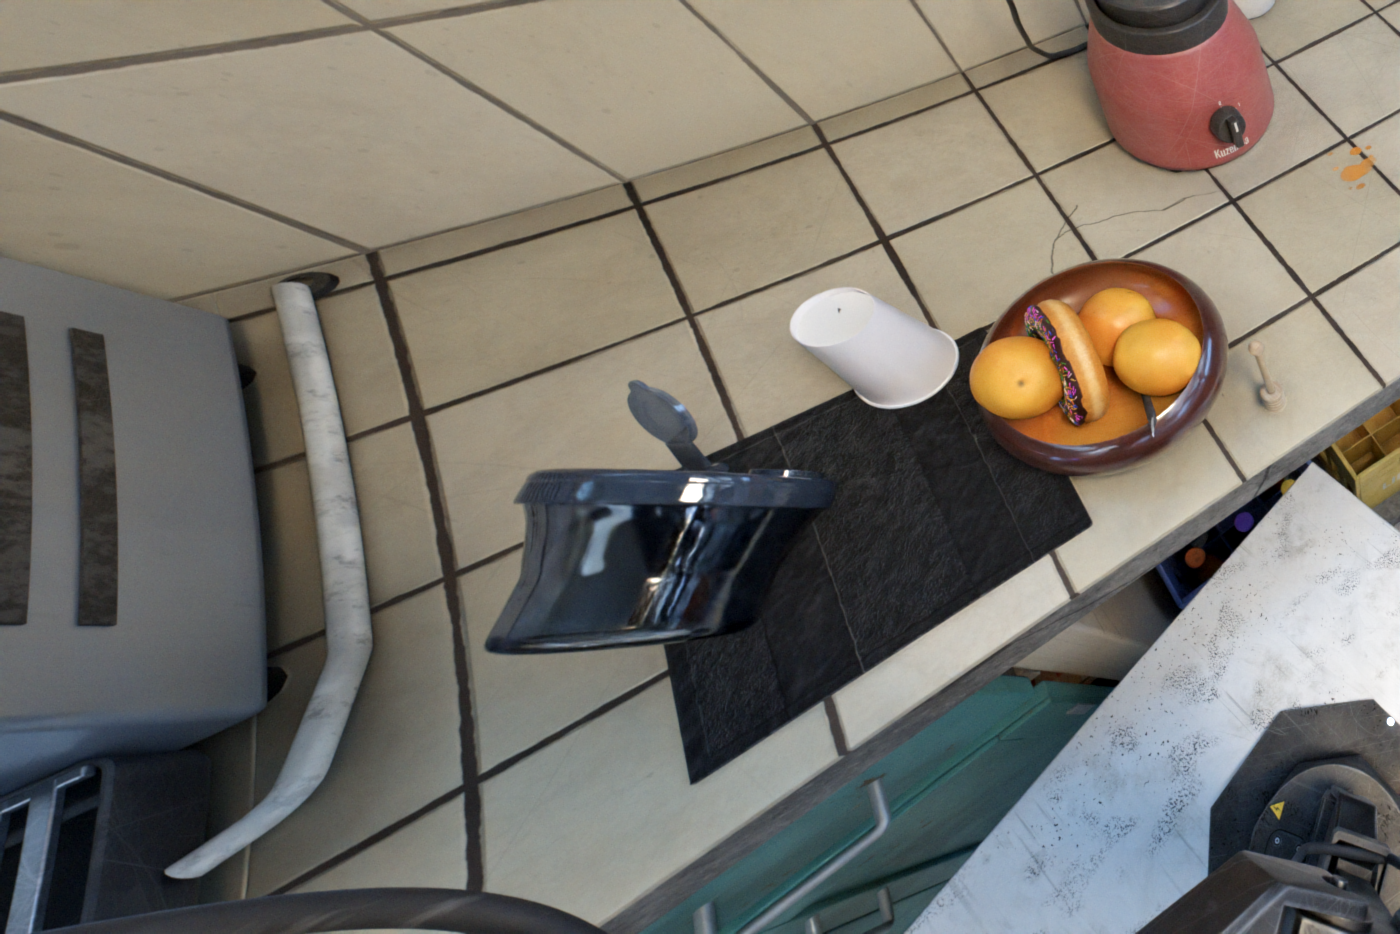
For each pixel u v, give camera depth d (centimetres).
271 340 65.8
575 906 47.5
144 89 59.1
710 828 48.7
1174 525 56.4
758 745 50.5
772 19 70.0
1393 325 65.1
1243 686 65.0
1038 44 84.1
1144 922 57.9
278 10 58.6
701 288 67.9
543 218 71.6
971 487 57.9
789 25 70.9
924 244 70.3
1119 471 54.7
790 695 51.4
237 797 51.4
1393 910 51.2
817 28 72.1
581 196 72.9
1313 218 71.4
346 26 60.1
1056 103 79.6
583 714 52.0
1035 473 58.3
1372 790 54.2
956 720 62.0
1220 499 58.3
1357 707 63.2
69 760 47.9
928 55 78.7
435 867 49.0
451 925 16.6
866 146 76.4
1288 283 67.6
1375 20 85.9
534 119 67.6
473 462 60.6
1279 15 86.6
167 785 48.6
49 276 58.5
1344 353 63.7
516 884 48.3
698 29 68.1
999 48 82.1
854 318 56.2
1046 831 60.7
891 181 74.1
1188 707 64.3
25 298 56.8
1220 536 129.1
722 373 63.8
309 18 59.3
